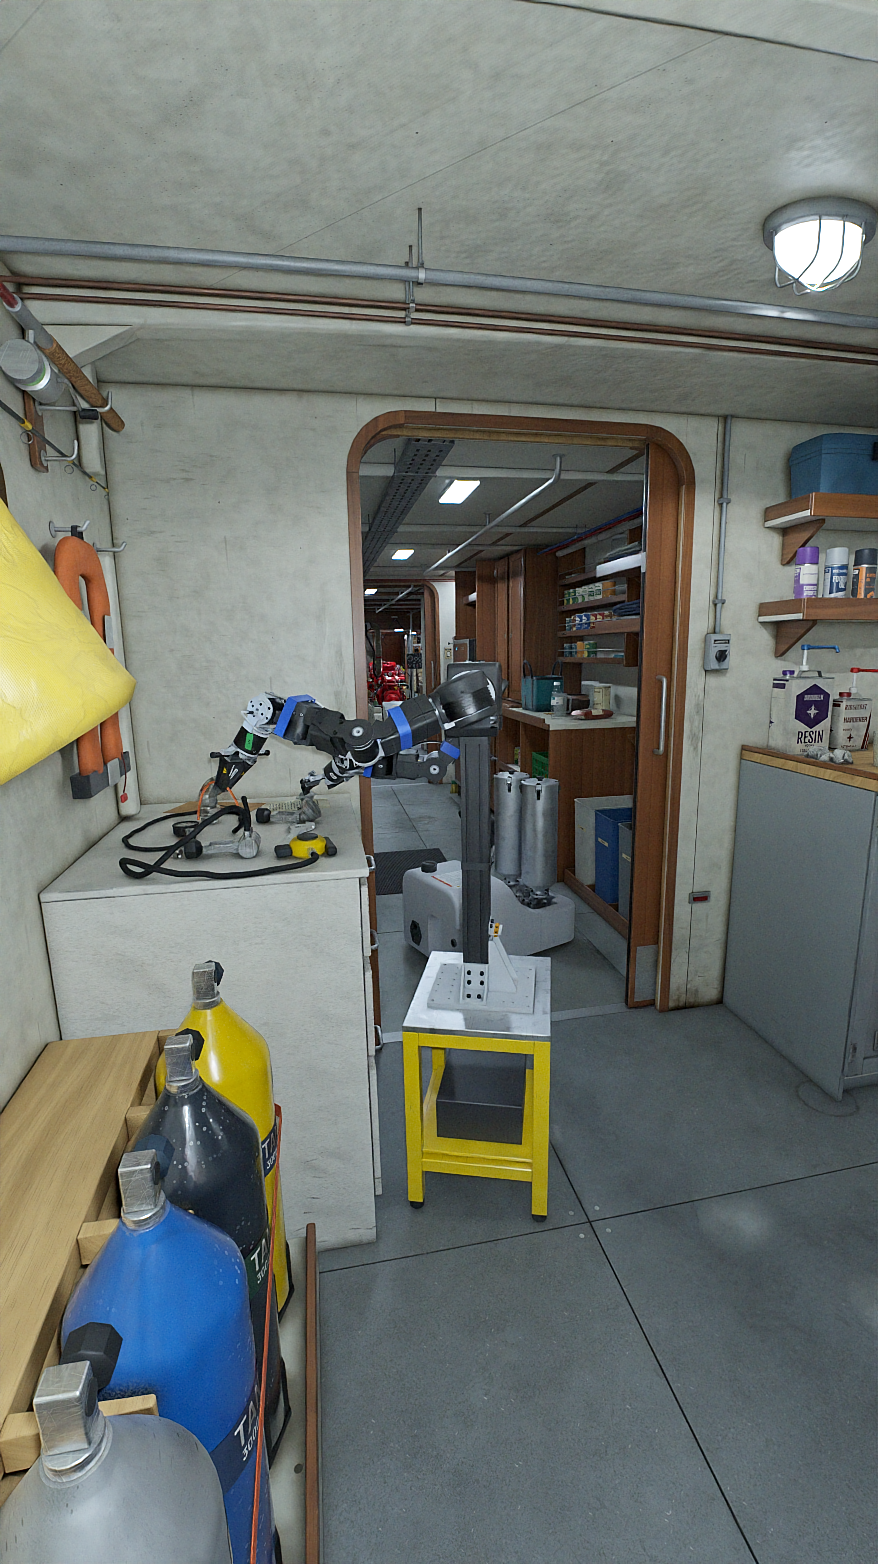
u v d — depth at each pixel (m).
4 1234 0.759
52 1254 0.733
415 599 8.607
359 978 1.300
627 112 0.827
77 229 1.037
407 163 0.914
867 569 2.007
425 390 1.740
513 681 4.665
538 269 1.185
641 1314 1.253
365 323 1.292
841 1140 1.690
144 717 1.803
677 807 2.176
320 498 1.786
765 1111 1.807
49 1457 0.441
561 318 1.175
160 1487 0.472
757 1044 2.118
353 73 0.763
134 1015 1.225
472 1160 1.476
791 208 1.004
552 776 3.519
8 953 1.030
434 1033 1.411
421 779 6.662
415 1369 1.162
